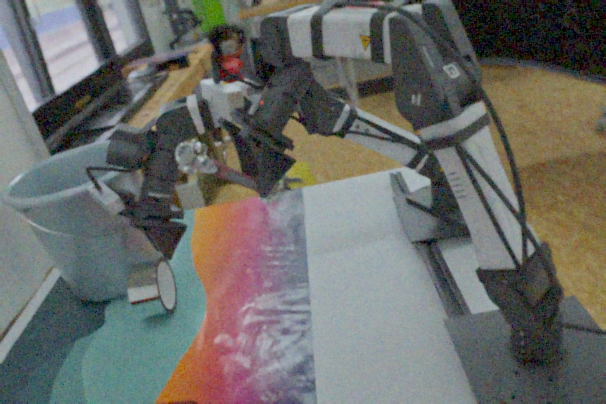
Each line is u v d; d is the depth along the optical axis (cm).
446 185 99.5
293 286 99.4
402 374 75.3
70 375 90.2
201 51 379.4
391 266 99.0
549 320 61.1
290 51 71.8
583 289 203.8
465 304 81.1
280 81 76.8
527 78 440.1
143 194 90.6
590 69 193.8
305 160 382.1
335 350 82.3
